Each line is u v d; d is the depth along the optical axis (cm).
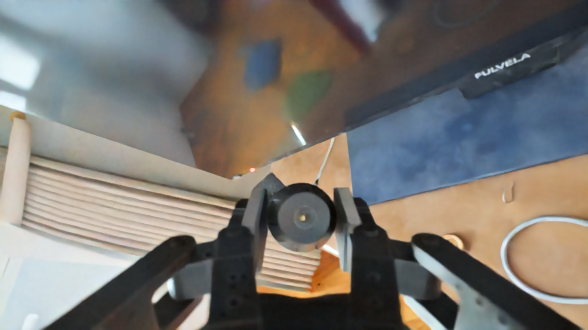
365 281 8.2
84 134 88.7
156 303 11.1
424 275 10.4
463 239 38.9
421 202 43.5
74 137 87.3
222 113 40.4
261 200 14.1
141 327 9.1
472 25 28.5
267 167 134.4
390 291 7.8
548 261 33.1
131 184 85.9
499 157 37.7
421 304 10.7
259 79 34.6
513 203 36.5
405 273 10.6
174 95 36.9
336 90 36.6
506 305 8.0
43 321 134.6
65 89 35.5
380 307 7.4
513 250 35.3
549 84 36.3
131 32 28.5
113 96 36.8
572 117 34.1
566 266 32.0
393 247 11.2
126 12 26.6
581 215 32.3
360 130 52.3
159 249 10.7
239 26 28.1
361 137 51.8
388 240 10.7
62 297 137.6
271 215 13.7
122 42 29.5
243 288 8.1
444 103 44.0
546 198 34.6
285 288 134.8
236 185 125.6
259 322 6.8
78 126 42.5
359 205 14.2
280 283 137.0
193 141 46.9
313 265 145.2
